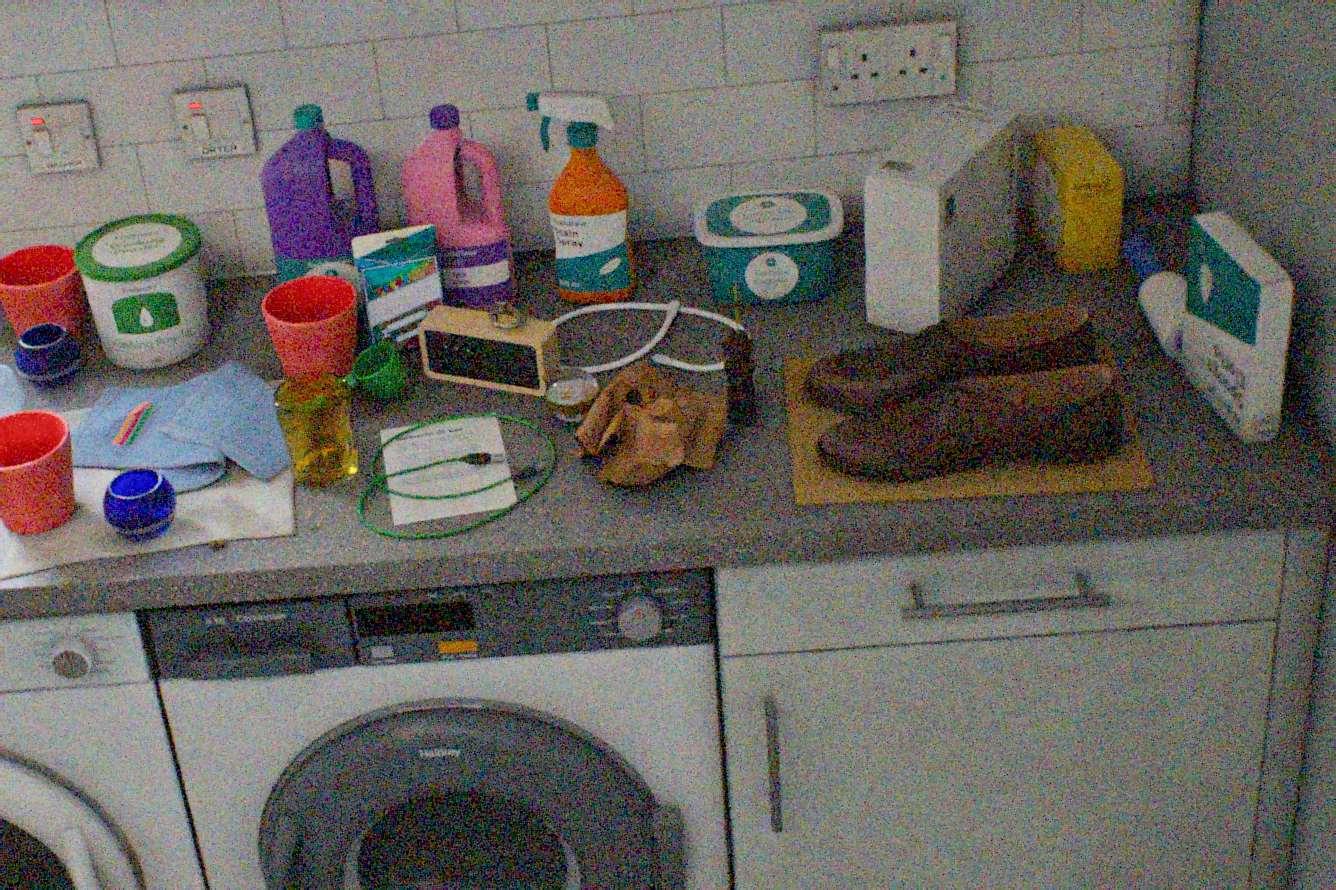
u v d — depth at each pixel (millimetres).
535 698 2296
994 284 2411
